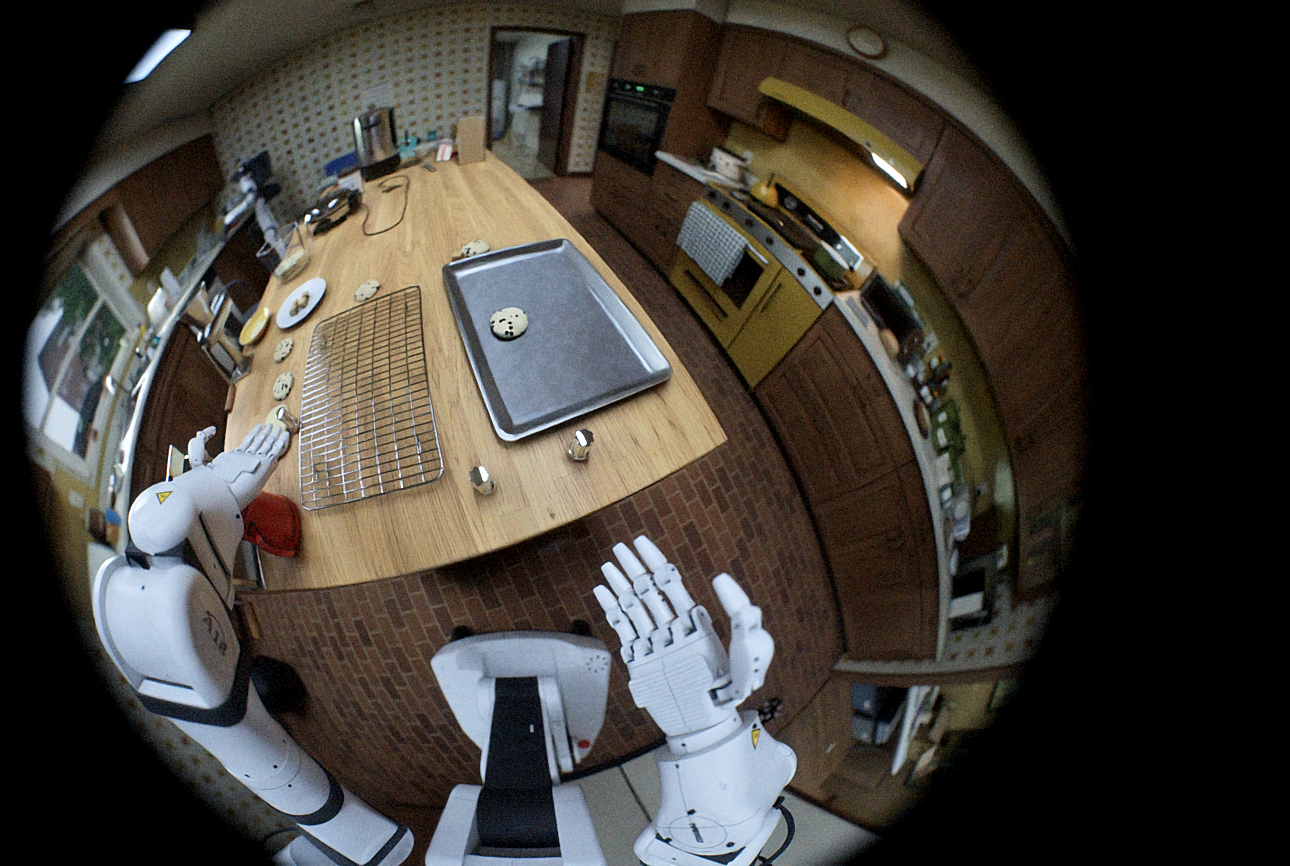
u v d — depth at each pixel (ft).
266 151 2.203
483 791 0.358
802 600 3.222
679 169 4.246
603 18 2.968
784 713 1.852
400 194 2.405
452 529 1.030
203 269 2.169
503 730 0.963
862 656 1.633
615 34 3.690
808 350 3.443
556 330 1.520
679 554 3.753
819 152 2.310
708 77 2.533
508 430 1.208
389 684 2.245
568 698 1.802
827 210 2.976
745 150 3.891
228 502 0.359
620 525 3.929
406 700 2.153
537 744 0.834
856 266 2.843
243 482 0.475
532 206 2.219
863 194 1.987
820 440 3.549
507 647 2.192
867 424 2.561
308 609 2.512
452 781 1.250
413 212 2.142
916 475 1.612
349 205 2.083
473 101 5.436
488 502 1.099
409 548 0.965
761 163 3.757
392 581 3.155
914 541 1.447
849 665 1.795
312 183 4.978
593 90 6.110
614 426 1.301
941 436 1.398
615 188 6.337
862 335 2.307
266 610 2.137
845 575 2.831
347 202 2.038
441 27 2.268
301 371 1.268
